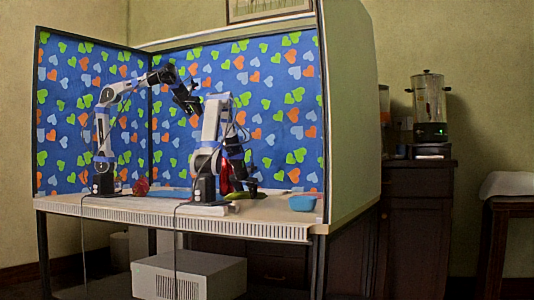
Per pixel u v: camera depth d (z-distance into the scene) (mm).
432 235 1767
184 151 2471
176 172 2507
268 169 2153
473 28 2018
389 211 1909
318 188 1989
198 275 1740
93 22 3391
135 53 2519
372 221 1778
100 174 1655
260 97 2175
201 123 2398
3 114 2724
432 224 1769
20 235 2818
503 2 1867
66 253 3151
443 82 1963
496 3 1899
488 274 1420
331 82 1113
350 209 1283
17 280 2755
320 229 1109
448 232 1714
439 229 1749
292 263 2232
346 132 1237
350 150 1278
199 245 2618
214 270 1807
